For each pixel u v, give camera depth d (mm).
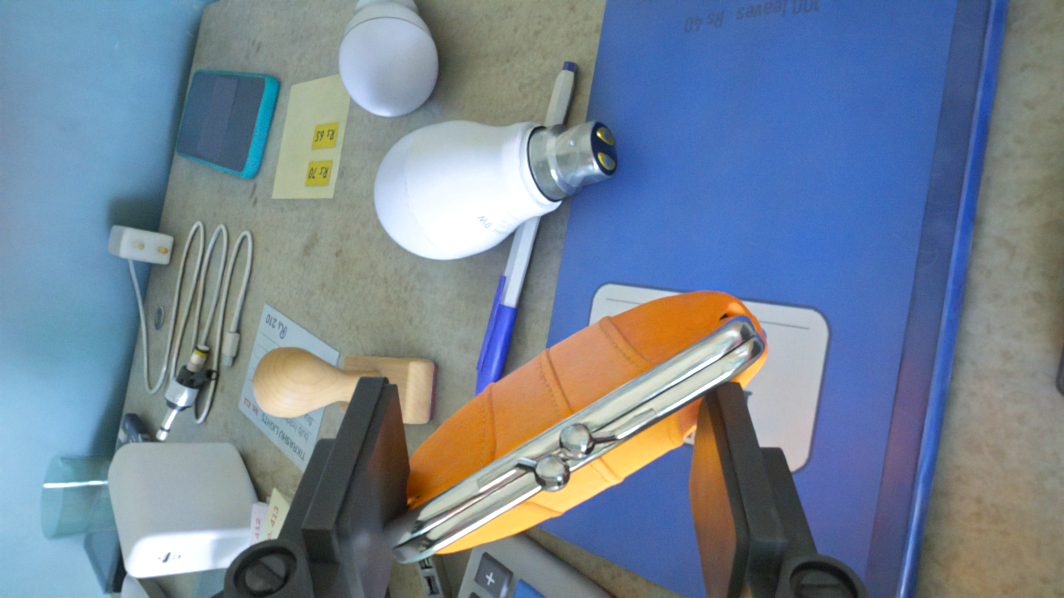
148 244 617
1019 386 186
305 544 116
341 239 435
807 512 211
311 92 489
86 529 678
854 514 202
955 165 196
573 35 320
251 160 524
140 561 395
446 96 380
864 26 219
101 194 650
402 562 132
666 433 150
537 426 137
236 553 432
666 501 244
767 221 233
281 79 526
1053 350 182
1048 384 182
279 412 319
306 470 136
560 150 268
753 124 241
